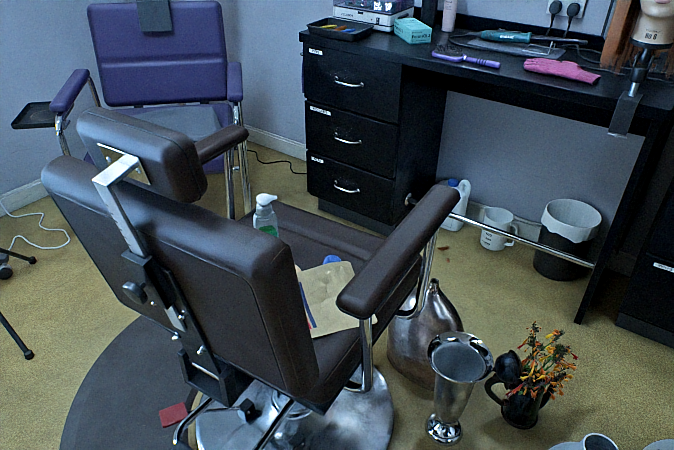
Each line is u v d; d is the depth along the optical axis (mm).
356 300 788
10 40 2072
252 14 2465
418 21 1784
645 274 1546
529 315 1798
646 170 1770
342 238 1271
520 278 1958
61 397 1508
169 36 2057
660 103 1315
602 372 1599
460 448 1387
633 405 1502
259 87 2672
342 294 800
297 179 2554
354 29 1833
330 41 1770
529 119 1923
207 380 1055
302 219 1338
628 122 1338
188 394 1506
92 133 685
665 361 1637
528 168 2018
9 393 1518
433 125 2059
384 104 1778
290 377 820
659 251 1489
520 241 1868
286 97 2594
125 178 718
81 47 2320
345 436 1378
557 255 1807
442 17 1915
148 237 735
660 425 1450
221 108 2131
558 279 1938
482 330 1739
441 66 1576
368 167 1957
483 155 2105
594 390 1544
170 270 770
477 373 1273
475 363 1294
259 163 2685
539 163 1982
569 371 1601
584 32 1680
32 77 2190
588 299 1696
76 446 1370
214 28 2077
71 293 1869
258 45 2537
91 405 1473
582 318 1744
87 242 898
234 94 1766
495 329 1743
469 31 1862
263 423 1395
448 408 1311
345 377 995
